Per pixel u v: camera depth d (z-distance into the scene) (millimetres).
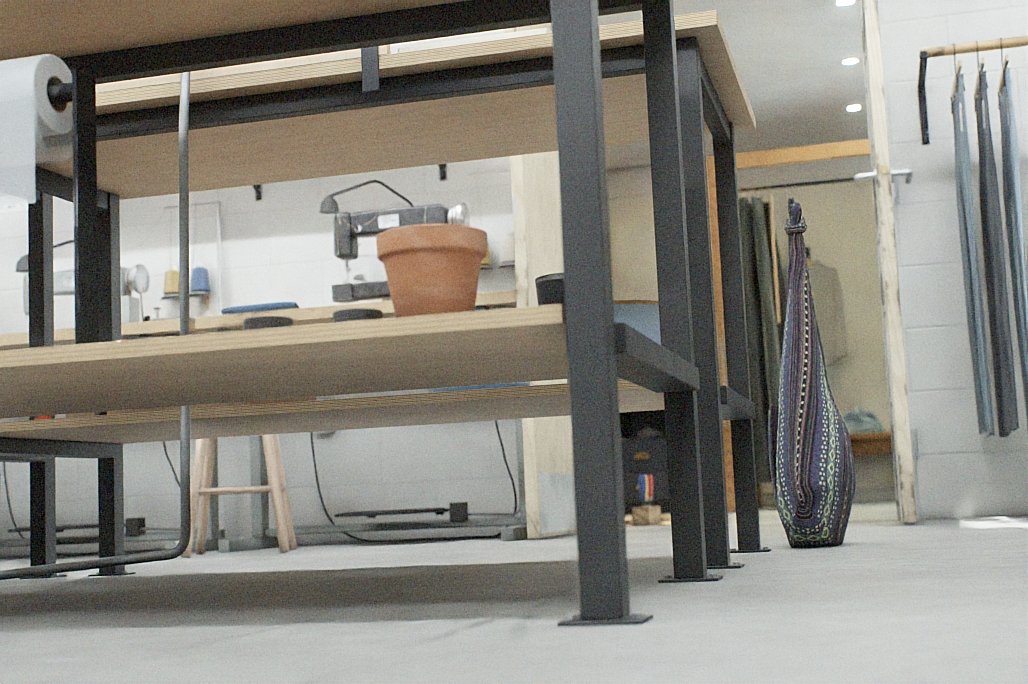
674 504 1833
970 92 4443
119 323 3030
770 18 6827
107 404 1976
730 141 2690
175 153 2737
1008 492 4301
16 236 5300
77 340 1505
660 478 9026
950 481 4348
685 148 2170
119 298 3038
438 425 4796
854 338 9250
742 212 7998
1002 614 1176
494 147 2807
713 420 2119
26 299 4834
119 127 2439
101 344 1429
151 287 5131
